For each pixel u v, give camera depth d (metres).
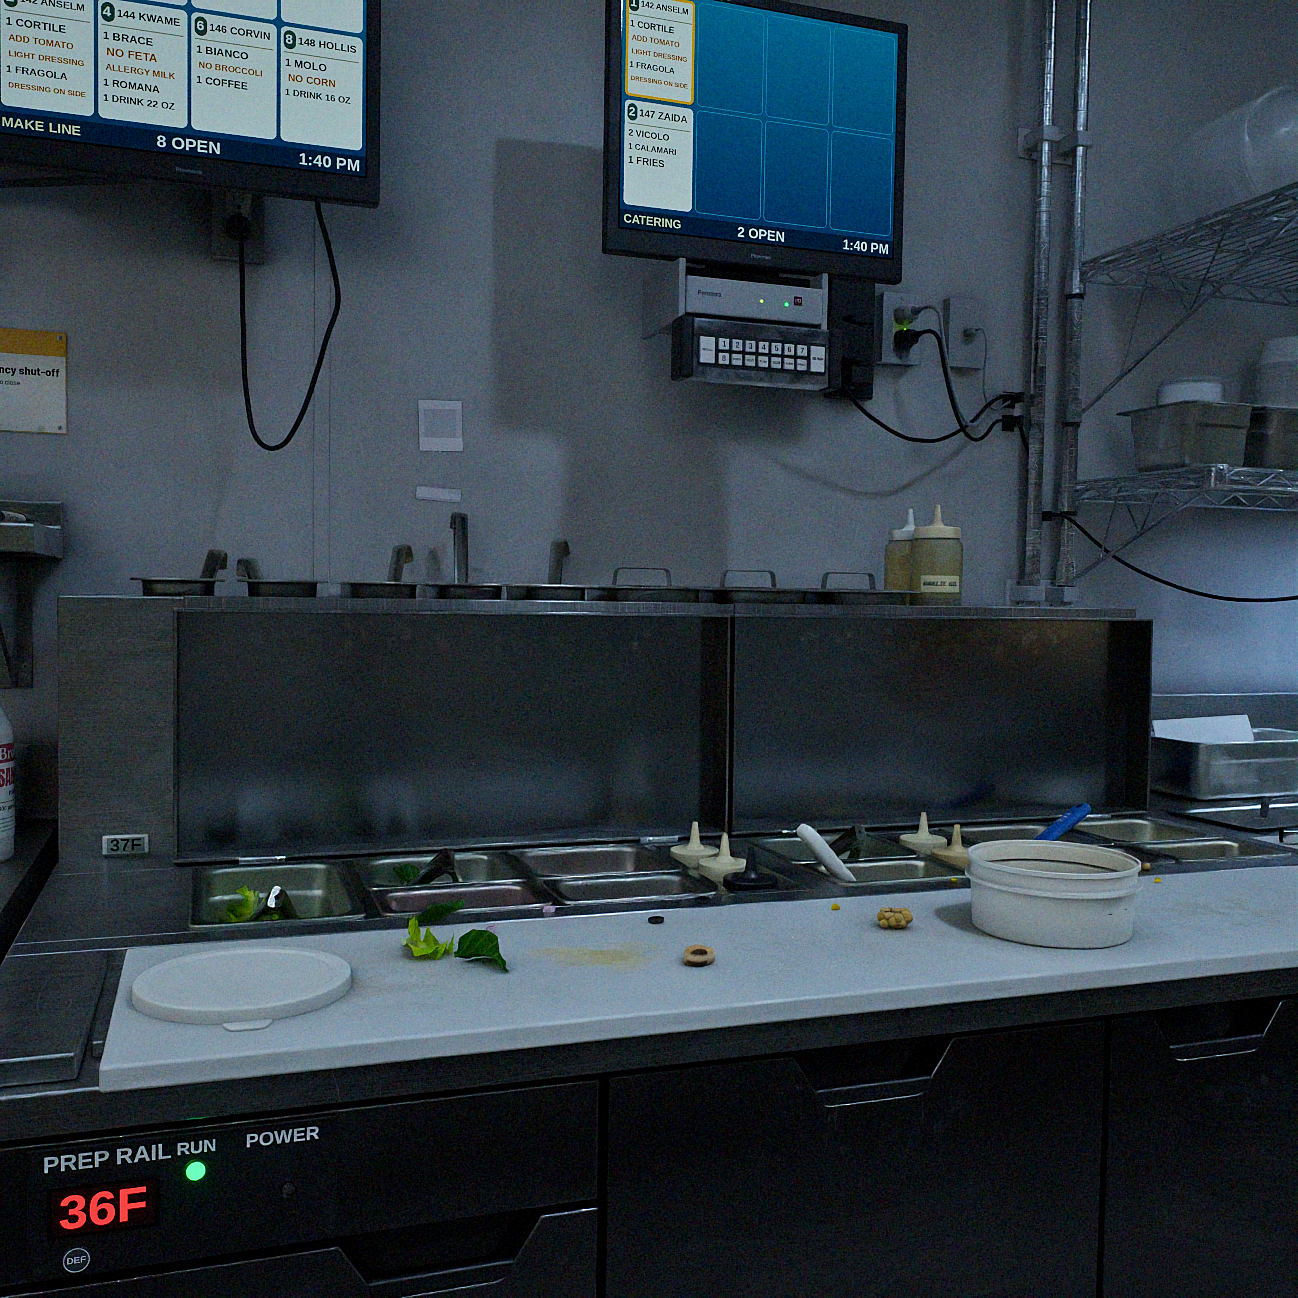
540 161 1.902
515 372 1.904
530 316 1.907
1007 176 2.168
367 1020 0.920
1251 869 1.492
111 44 1.439
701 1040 0.978
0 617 1.564
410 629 1.530
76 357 1.706
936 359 2.139
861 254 1.762
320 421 1.813
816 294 1.732
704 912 1.249
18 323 1.682
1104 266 2.103
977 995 1.043
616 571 1.760
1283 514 2.401
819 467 2.077
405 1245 0.963
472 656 1.556
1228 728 2.267
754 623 1.679
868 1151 1.048
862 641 1.732
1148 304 2.276
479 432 1.890
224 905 1.398
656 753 1.638
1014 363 2.190
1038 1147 1.104
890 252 1.776
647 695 1.632
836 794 1.726
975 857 1.192
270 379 1.789
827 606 1.688
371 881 1.350
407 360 1.851
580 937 1.151
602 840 1.570
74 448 1.711
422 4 1.834
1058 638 1.837
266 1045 0.867
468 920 1.203
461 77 1.857
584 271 1.932
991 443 2.182
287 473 1.803
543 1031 0.921
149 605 1.458
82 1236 0.845
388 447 1.847
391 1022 0.917
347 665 1.507
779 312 1.715
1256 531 2.381
